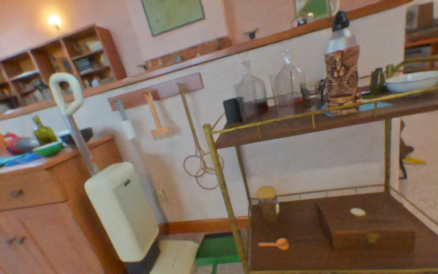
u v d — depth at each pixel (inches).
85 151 32.40
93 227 35.23
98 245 35.57
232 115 25.46
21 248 37.61
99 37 150.77
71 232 34.22
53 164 30.16
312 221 34.10
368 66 31.80
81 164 35.13
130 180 34.28
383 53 30.90
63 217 32.74
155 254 40.02
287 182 41.23
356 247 27.34
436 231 35.13
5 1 169.13
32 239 36.27
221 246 43.17
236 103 24.92
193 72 36.66
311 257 28.00
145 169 46.11
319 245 29.46
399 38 29.97
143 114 41.31
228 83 36.31
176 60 134.09
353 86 19.02
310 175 39.86
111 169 33.30
